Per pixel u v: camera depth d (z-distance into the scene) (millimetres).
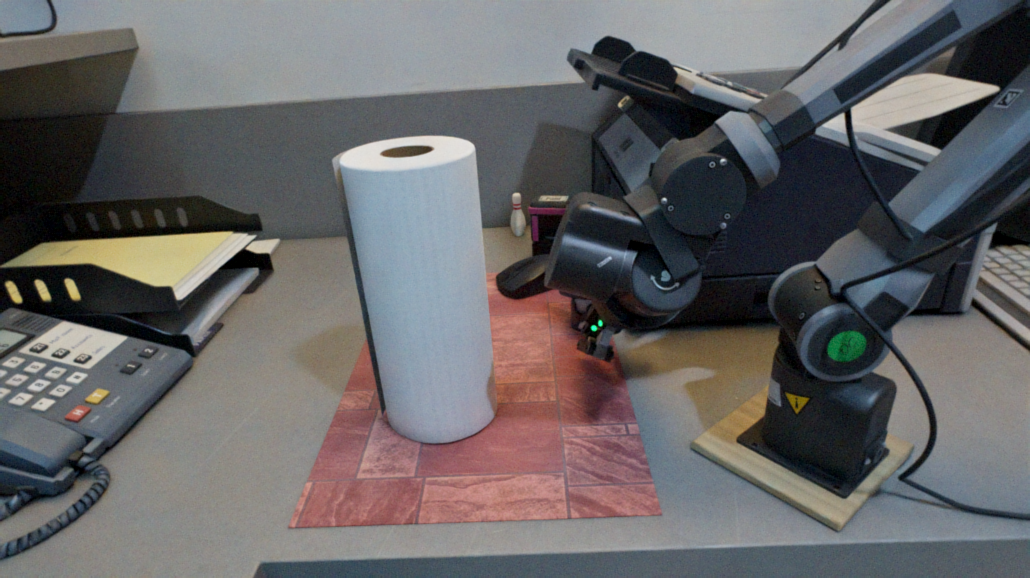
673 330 738
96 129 1017
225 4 945
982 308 726
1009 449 527
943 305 717
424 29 957
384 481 541
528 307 811
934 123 917
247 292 909
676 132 664
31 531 505
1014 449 527
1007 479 498
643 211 438
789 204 660
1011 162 392
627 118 877
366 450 579
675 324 750
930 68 952
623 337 731
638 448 557
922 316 729
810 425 492
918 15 365
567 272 449
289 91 1004
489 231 1072
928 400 406
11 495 560
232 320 838
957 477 503
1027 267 771
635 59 647
